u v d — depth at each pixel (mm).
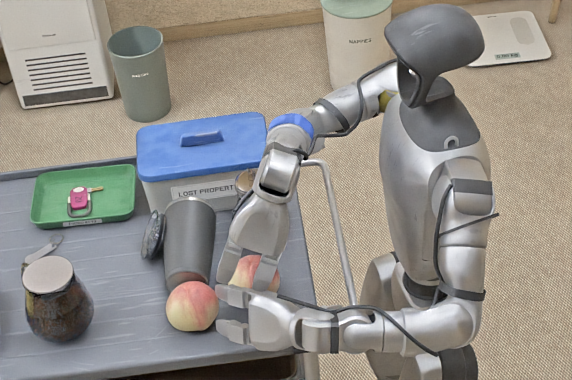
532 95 3458
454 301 1497
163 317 1718
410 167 1587
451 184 1507
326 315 1488
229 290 1593
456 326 1480
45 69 3487
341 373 2679
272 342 1535
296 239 1827
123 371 1656
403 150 1606
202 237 1744
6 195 1972
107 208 1918
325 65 3672
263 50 3769
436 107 1561
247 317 1704
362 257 2975
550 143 3274
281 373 2375
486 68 3587
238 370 2348
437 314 1485
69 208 1918
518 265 2906
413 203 1605
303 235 1834
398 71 1578
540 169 3189
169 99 3525
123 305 1744
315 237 3048
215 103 3559
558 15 3788
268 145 1545
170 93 3621
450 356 1802
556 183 3138
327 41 3432
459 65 1485
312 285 1746
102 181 1975
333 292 2885
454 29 1466
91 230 1884
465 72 3579
